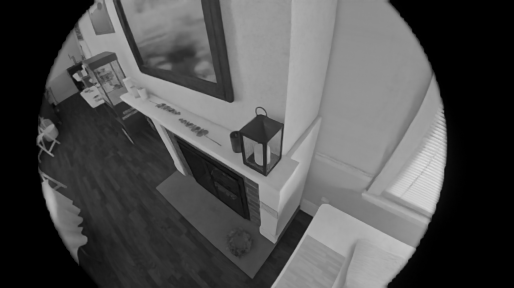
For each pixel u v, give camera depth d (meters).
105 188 2.395
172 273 1.568
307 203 1.779
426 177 0.854
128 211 2.100
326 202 1.528
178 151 2.045
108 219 2.030
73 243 1.282
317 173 1.445
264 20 0.520
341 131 1.080
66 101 5.219
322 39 0.706
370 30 0.680
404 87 0.717
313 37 0.628
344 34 0.761
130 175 2.539
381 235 0.984
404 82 0.706
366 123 0.944
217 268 1.581
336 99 0.982
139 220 2.003
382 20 0.622
